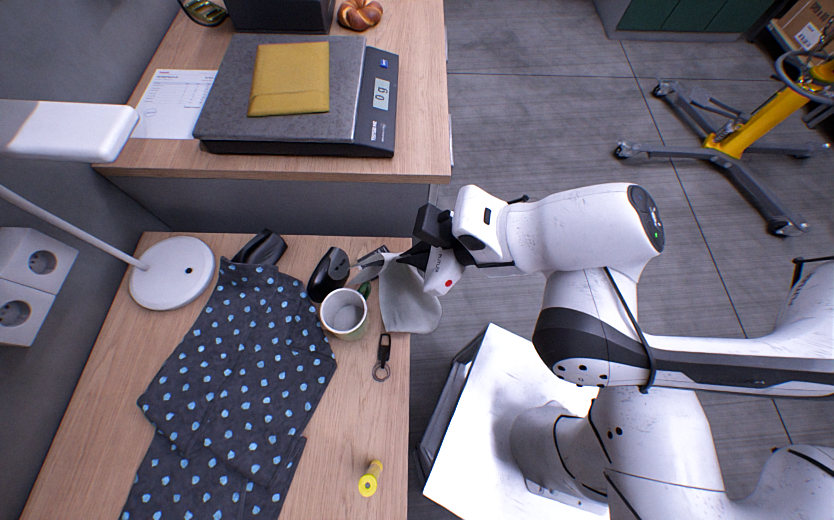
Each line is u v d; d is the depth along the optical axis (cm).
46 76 53.0
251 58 64.6
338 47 66.4
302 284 65.5
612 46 222.9
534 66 213.0
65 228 50.4
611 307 31.9
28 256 47.6
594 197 30.4
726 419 123.6
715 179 173.7
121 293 66.3
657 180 173.0
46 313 50.2
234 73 62.6
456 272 42.9
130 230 69.8
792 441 120.6
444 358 132.4
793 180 173.8
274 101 58.1
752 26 234.5
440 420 109.3
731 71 212.5
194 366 58.7
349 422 56.5
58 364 55.9
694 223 161.5
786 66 215.2
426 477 66.4
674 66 214.2
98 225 62.5
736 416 124.1
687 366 27.9
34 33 51.2
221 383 57.4
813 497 28.1
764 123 151.5
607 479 36.2
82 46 58.7
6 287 45.1
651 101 199.5
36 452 52.9
